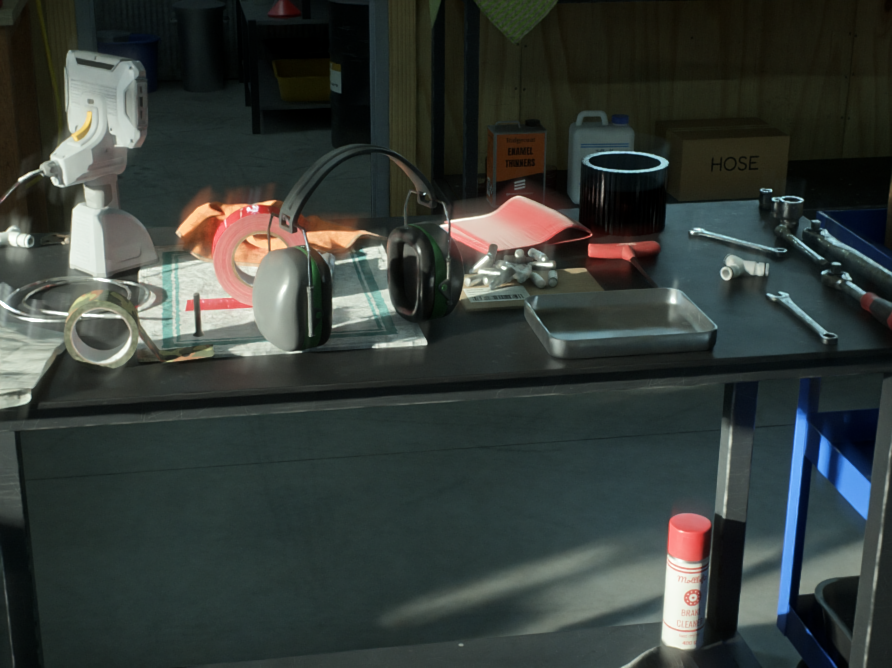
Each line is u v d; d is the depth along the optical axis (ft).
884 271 5.840
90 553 9.850
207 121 22.269
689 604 7.363
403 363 5.122
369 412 12.054
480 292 5.797
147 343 5.073
